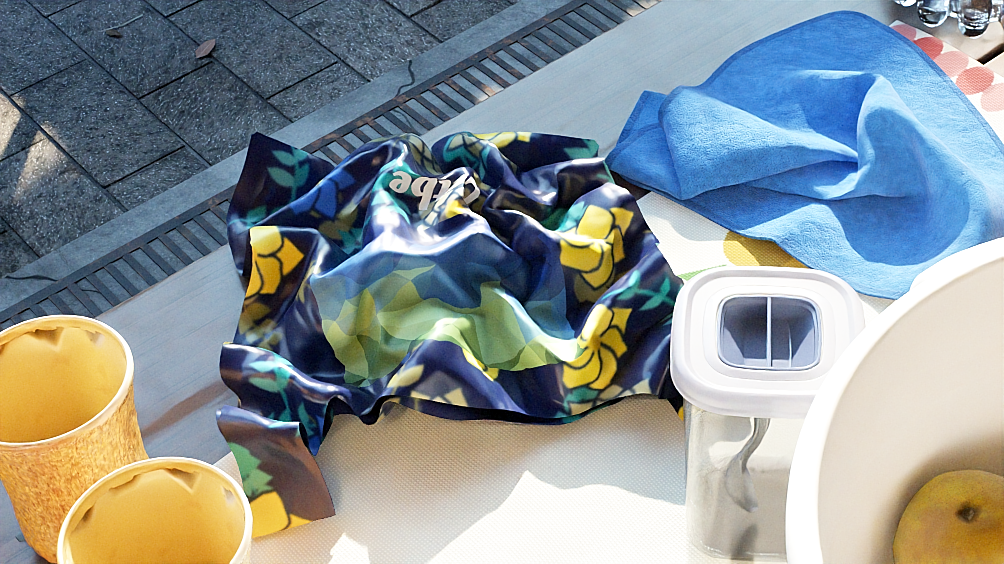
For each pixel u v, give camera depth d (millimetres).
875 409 644
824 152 991
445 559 829
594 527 836
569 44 2344
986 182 967
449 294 895
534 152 1002
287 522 843
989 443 704
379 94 2289
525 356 889
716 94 1054
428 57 2339
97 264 2088
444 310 884
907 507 684
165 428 896
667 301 898
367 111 2266
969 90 1050
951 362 667
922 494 678
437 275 887
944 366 666
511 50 2339
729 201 990
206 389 913
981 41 1084
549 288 916
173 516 765
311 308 903
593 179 964
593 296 926
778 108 1042
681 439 873
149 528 766
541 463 866
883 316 624
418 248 892
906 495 692
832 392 600
